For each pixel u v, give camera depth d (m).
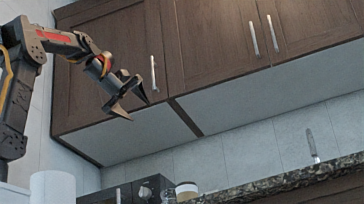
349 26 1.404
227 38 1.536
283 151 1.668
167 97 1.493
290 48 1.433
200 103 1.558
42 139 1.535
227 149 1.740
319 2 1.488
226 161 1.719
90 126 1.564
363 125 1.620
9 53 0.872
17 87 0.825
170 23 1.632
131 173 1.821
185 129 1.703
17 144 0.765
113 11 1.753
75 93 1.634
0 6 1.504
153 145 1.770
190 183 1.108
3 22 1.497
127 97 1.544
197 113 1.614
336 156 1.600
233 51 1.505
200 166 1.743
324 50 1.418
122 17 1.731
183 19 1.634
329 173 0.921
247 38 1.501
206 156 1.754
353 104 1.666
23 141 0.792
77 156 1.725
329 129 1.652
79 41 1.087
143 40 1.647
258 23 1.514
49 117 1.611
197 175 1.730
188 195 1.092
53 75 1.712
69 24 1.791
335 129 1.645
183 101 1.527
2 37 0.912
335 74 1.553
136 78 1.171
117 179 1.829
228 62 1.492
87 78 1.648
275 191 0.959
